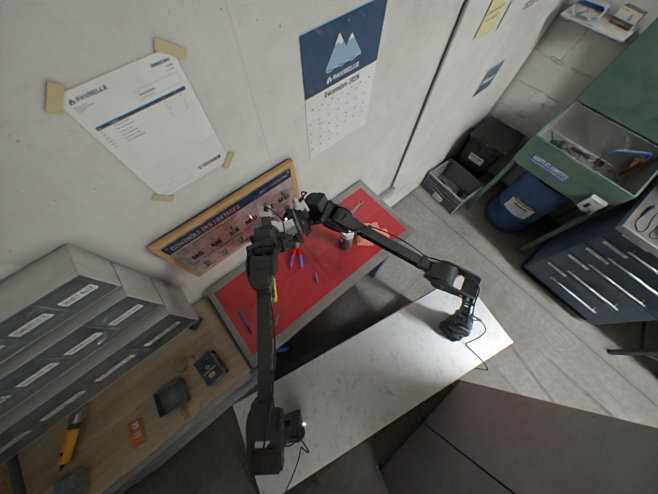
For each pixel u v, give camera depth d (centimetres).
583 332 191.1
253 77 59.0
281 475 98.6
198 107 55.6
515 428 105.4
